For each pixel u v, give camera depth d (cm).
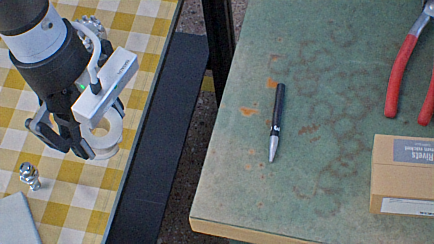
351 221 92.4
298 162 96.4
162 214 168.0
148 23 128.7
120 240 166.0
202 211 94.4
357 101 99.7
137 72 124.5
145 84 123.3
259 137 98.4
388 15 105.3
